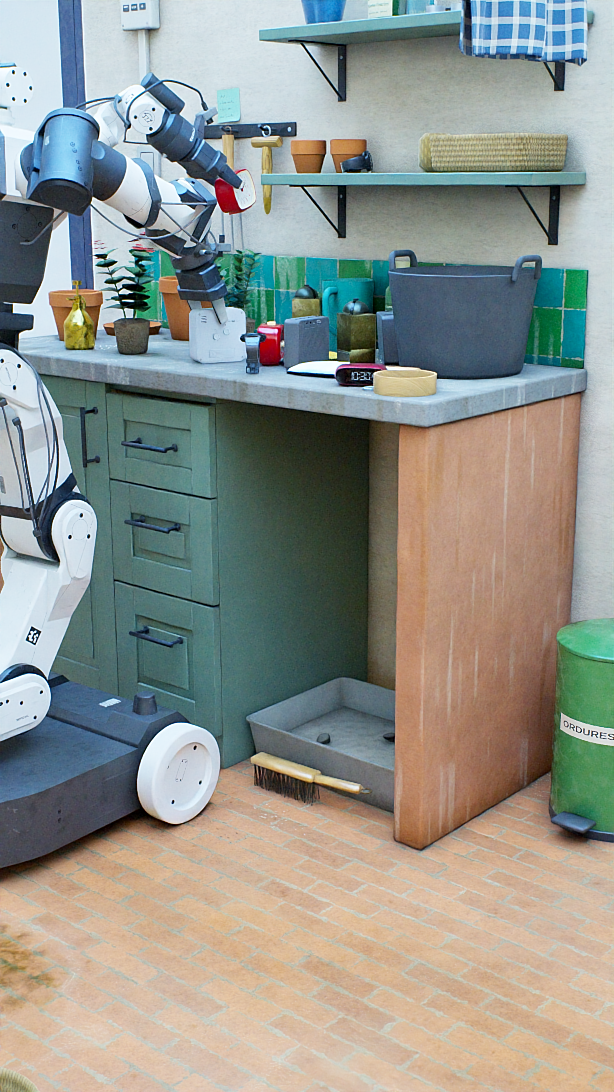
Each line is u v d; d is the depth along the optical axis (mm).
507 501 2686
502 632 2755
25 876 2576
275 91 3211
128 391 2994
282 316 3326
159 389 2856
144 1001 2184
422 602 2534
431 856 2644
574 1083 1982
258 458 2949
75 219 3777
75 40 3639
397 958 2301
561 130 2750
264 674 3085
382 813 2823
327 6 2907
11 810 2510
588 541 2900
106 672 3207
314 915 2435
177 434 2895
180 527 2947
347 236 3158
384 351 2875
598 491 2860
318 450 3097
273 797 2898
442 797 2688
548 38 2329
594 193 2730
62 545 2666
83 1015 2149
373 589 3322
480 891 2514
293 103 3183
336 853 2657
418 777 2626
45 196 2325
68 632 3276
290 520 3064
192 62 3364
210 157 2895
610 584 2886
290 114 3196
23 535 2683
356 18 3020
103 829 2760
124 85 3534
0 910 2457
